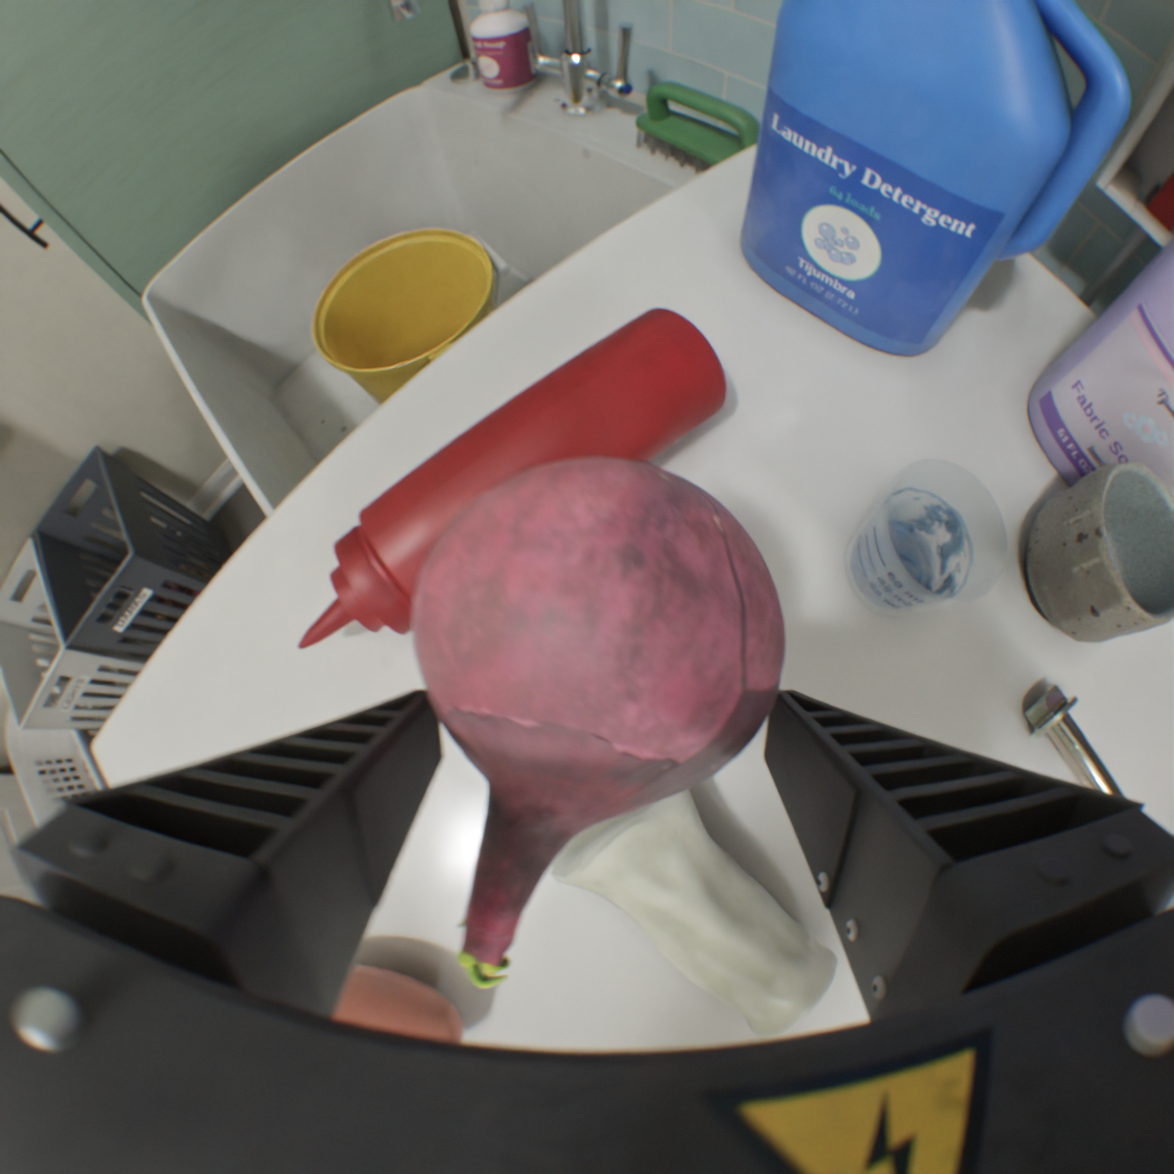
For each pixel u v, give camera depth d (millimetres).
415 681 237
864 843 65
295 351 776
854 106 145
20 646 888
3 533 804
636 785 88
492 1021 198
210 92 381
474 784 225
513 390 267
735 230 286
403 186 686
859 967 60
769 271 262
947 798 63
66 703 859
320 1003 52
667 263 282
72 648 809
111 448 972
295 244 634
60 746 1175
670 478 97
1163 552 172
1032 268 274
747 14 322
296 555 255
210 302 596
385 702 104
